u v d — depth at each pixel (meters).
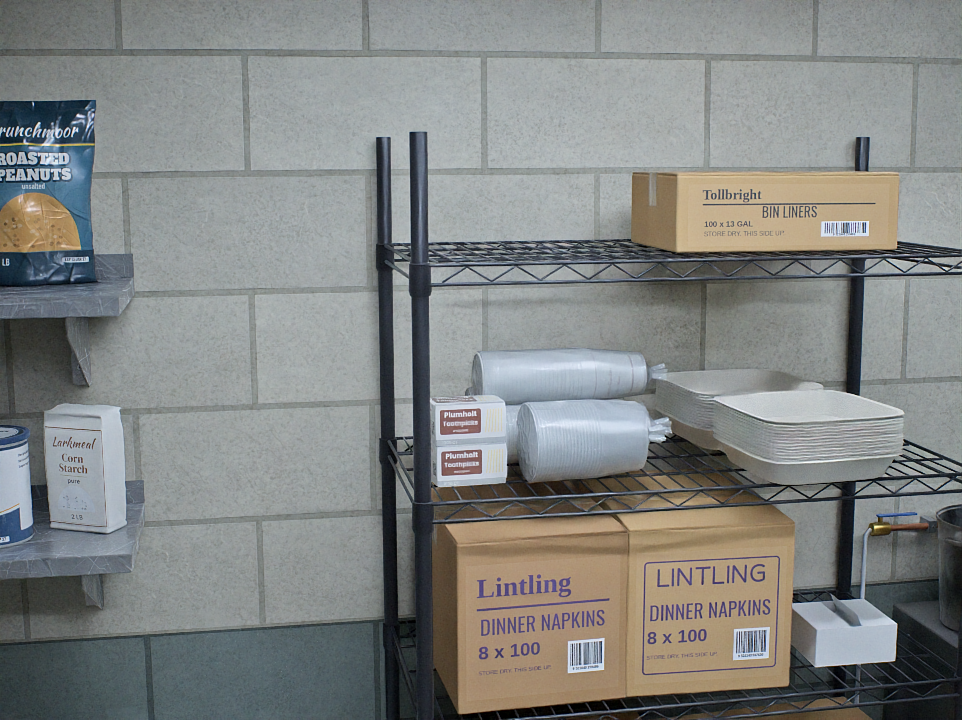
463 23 2.191
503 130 2.232
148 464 2.209
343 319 2.232
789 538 1.974
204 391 2.208
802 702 2.372
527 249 2.142
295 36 2.144
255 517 2.257
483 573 1.895
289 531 2.272
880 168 2.369
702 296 2.344
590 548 1.926
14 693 2.228
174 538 2.237
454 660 1.931
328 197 2.195
